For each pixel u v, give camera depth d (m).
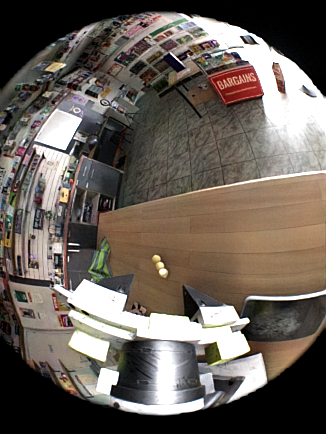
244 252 0.121
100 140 2.298
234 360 0.062
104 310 0.067
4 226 0.811
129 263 0.266
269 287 0.087
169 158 1.515
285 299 0.062
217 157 1.057
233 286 0.119
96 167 1.888
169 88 1.806
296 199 0.081
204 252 0.157
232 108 0.942
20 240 1.109
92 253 1.725
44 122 1.290
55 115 1.458
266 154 0.715
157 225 0.226
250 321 0.081
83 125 2.037
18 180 1.024
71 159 1.916
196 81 1.402
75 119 1.854
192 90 1.139
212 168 1.084
